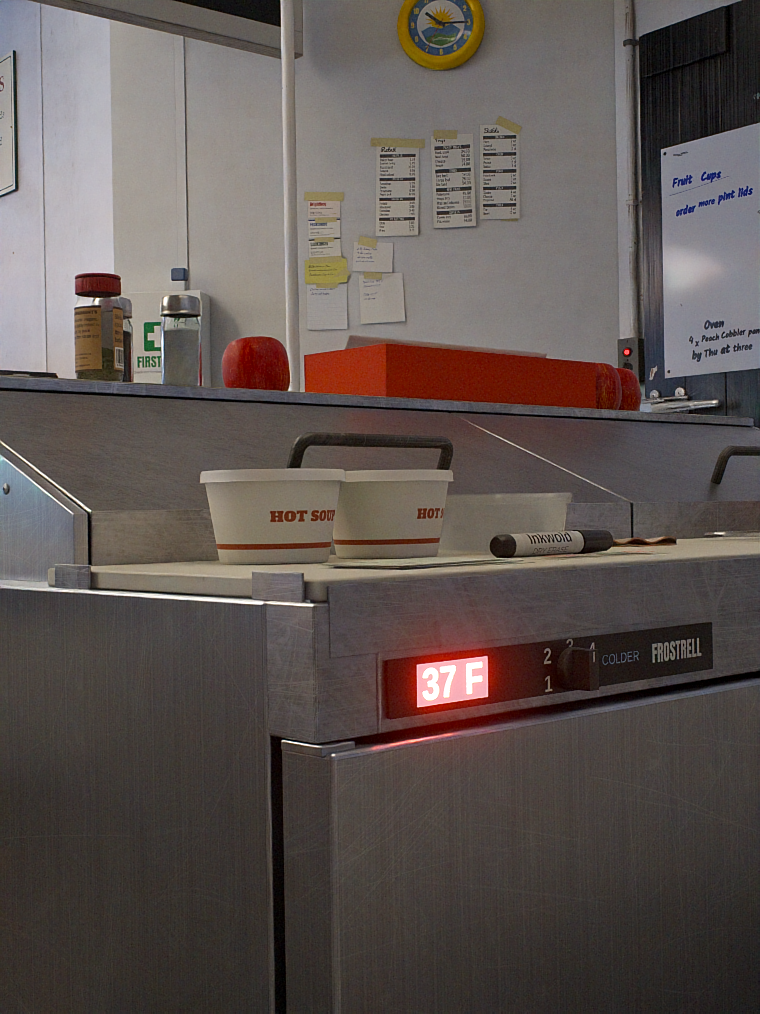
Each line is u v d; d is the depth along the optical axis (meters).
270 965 0.765
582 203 3.752
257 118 3.848
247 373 1.501
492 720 0.831
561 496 1.368
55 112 4.166
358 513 1.018
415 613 0.781
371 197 3.814
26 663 0.966
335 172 3.825
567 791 0.854
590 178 3.750
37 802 0.957
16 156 4.373
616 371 1.864
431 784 0.775
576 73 3.753
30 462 1.061
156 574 0.855
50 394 1.258
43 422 1.170
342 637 0.744
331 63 3.826
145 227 3.884
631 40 3.678
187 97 3.870
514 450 1.509
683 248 3.516
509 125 3.771
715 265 3.440
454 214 3.784
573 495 1.384
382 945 0.748
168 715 0.835
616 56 3.730
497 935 0.810
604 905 0.877
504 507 1.287
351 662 0.749
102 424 1.208
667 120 3.558
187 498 1.072
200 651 0.810
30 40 4.294
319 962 0.735
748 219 3.361
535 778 0.834
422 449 1.410
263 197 3.847
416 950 0.765
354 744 0.744
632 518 1.420
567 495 1.378
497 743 0.811
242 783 0.781
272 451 1.262
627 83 3.685
